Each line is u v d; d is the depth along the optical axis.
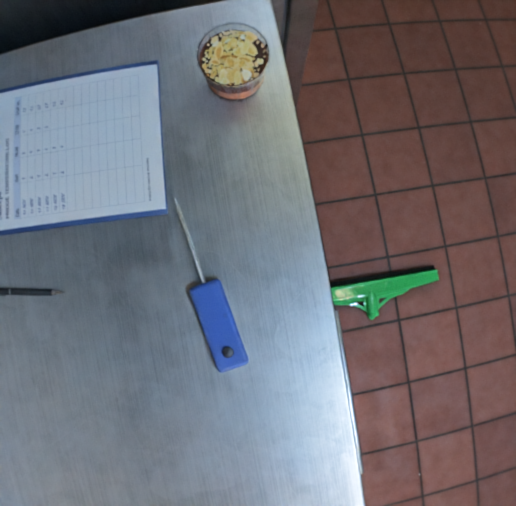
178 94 0.647
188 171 0.639
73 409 0.613
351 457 0.608
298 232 0.632
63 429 0.611
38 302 0.625
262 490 0.605
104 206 0.632
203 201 0.635
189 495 0.604
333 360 0.619
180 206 0.635
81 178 0.635
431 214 1.502
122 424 0.612
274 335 0.621
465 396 1.455
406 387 1.459
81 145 0.639
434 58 1.547
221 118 0.644
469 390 1.457
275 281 0.627
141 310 0.624
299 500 0.603
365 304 1.448
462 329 1.473
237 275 0.628
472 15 1.563
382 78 1.540
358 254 1.492
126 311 0.624
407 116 1.529
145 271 0.628
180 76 0.650
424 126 1.526
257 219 0.633
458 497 1.427
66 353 0.619
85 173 0.635
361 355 1.468
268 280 0.627
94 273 0.628
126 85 0.645
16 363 0.618
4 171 0.636
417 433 1.446
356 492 0.604
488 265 1.489
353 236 1.497
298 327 0.622
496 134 1.525
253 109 0.645
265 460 0.608
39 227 0.630
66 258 0.630
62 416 0.612
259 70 0.593
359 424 1.450
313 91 1.535
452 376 1.461
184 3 0.762
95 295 0.626
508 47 1.553
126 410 0.613
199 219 0.633
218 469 0.607
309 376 0.617
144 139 0.639
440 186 1.510
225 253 0.630
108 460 0.608
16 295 0.626
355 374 1.463
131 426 0.612
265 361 0.619
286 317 0.623
